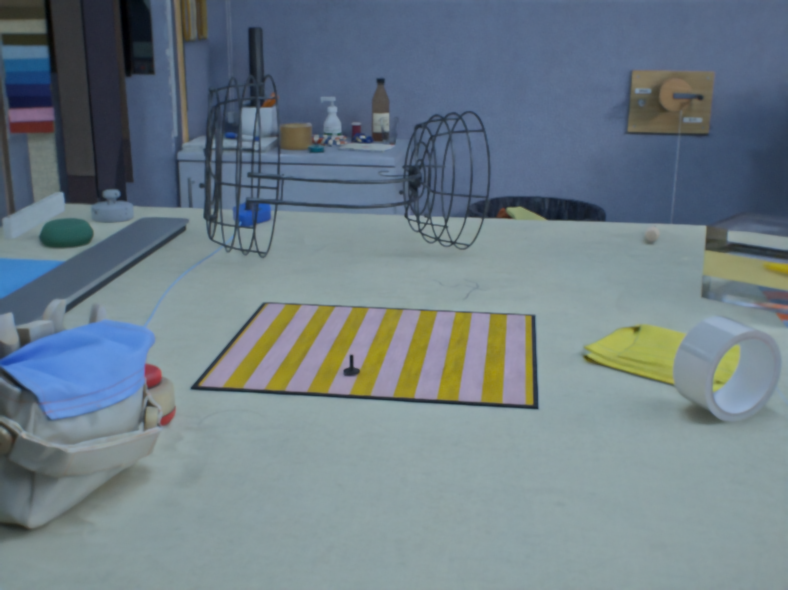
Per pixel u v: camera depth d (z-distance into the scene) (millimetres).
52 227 1594
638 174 3293
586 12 3166
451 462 877
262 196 3036
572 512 794
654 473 861
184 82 3038
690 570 715
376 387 1036
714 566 720
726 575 709
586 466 872
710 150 3240
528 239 1684
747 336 941
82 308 1299
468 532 763
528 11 3188
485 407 995
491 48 3236
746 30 3120
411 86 3305
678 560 727
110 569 711
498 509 797
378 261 1536
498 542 749
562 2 3166
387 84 3314
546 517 786
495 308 1311
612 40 3180
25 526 746
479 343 1169
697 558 730
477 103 3293
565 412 985
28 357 820
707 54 3155
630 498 817
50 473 739
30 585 691
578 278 1454
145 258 1545
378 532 761
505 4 3191
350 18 3267
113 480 841
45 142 3067
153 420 830
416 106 3322
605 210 3342
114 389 804
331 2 3260
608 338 1164
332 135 3224
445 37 3245
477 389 1033
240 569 711
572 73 3226
